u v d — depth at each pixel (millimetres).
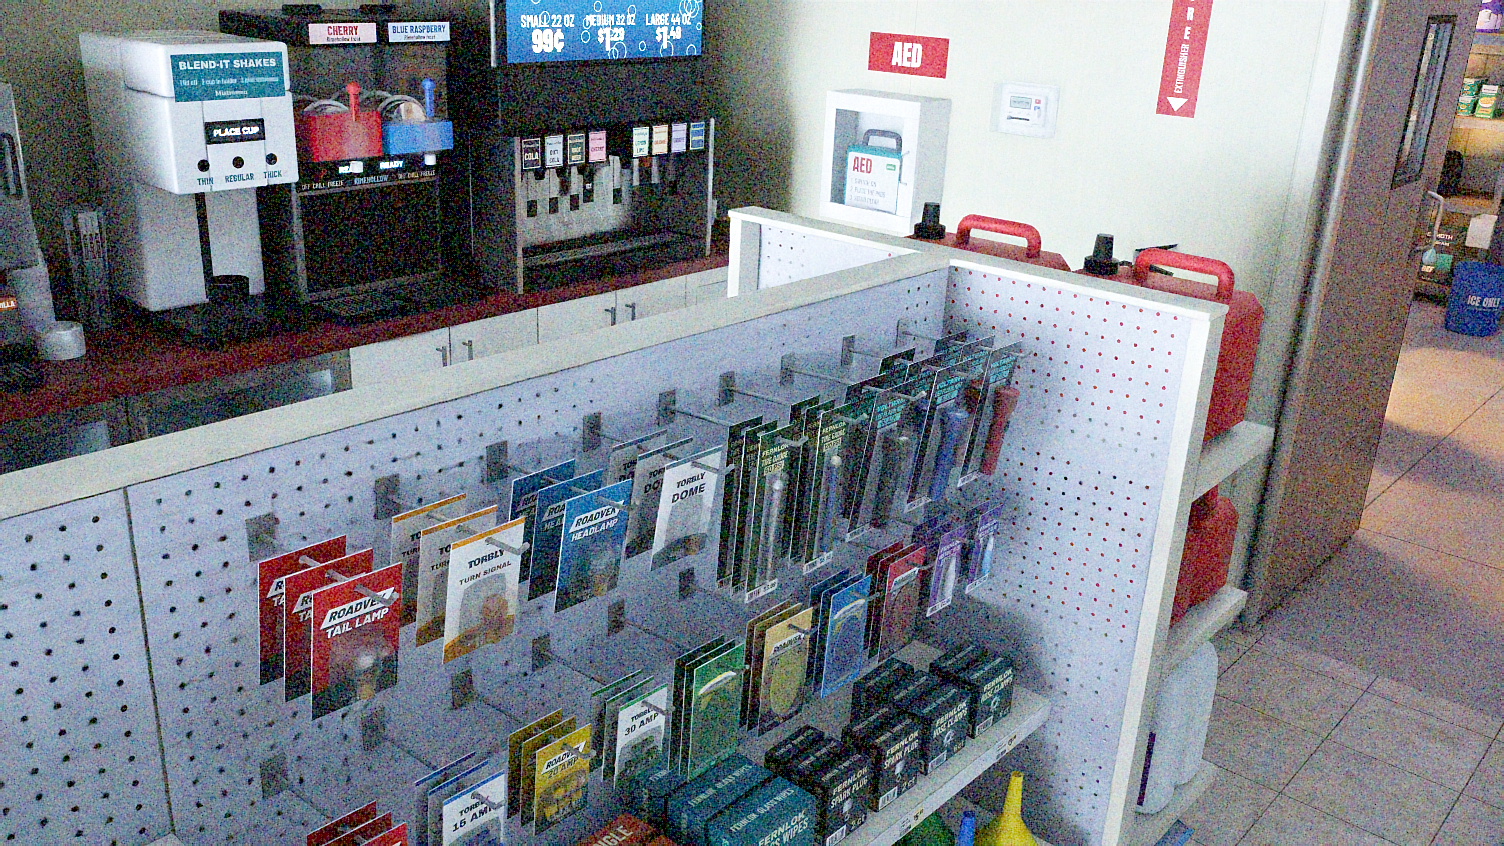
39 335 2825
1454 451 5281
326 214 3234
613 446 1342
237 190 3127
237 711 1173
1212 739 3233
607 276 3758
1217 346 1706
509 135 3397
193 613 1113
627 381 1444
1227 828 2900
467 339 3418
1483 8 7154
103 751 1084
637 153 3733
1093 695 1987
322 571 1063
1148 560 1868
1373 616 3890
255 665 1174
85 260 2987
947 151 4007
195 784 1230
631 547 1373
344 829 1140
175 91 2748
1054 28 3672
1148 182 3593
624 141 3726
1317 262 3387
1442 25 3682
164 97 2753
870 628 1735
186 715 1134
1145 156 3581
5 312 2743
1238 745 3212
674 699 1438
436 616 1190
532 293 3542
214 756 1168
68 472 1029
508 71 3373
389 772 1332
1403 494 4818
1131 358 1810
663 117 3841
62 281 3244
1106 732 1987
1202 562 2007
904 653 2068
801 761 1612
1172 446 1740
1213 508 2021
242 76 2850
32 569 1058
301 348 3030
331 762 1271
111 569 1046
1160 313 1765
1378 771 3132
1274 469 3599
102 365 2819
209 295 3046
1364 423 4122
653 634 1492
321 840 1133
